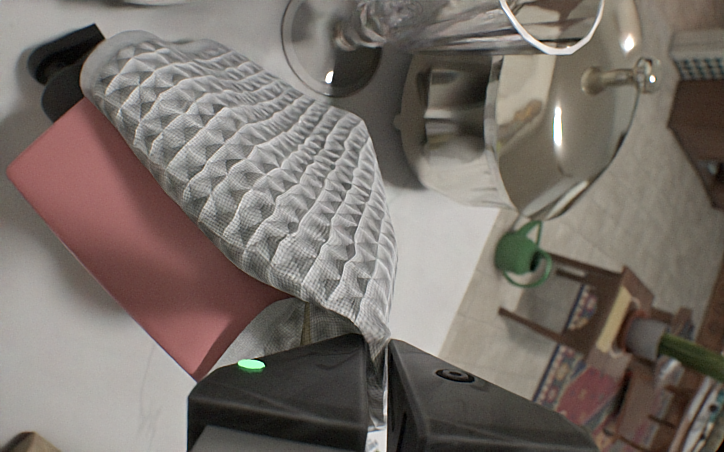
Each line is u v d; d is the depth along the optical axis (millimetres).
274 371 67
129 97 123
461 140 219
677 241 2693
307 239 111
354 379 69
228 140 127
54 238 198
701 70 2193
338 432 51
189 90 133
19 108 181
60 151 134
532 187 202
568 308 2028
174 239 136
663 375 1664
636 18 212
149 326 129
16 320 193
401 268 313
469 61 212
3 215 184
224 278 136
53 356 204
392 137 289
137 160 138
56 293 202
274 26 236
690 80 2266
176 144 118
